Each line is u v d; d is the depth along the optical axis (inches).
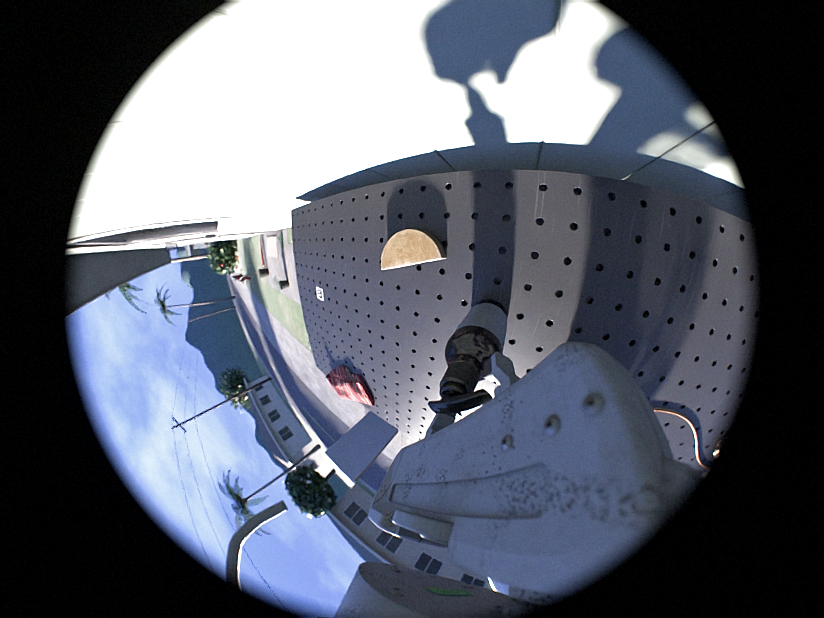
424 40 2.54
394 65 3.60
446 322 13.47
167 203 10.37
